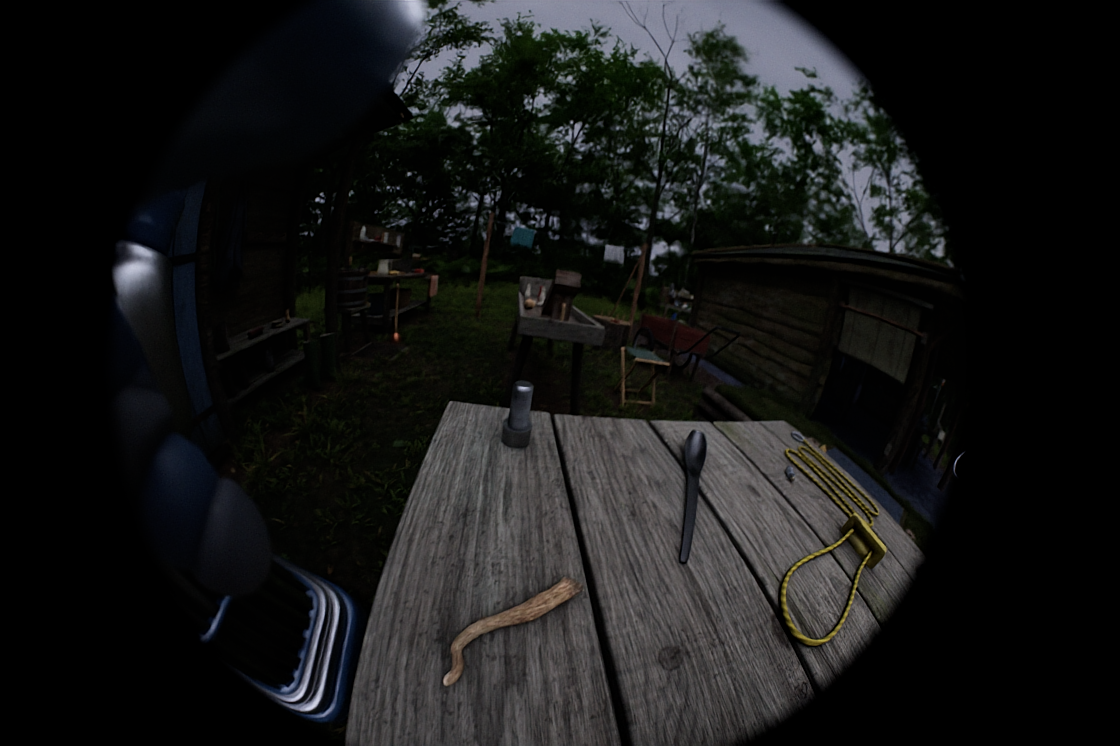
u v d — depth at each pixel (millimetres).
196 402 411
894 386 2273
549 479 227
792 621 51
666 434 329
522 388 249
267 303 1349
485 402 1853
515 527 170
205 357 488
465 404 330
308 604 235
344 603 340
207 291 448
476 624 88
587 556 153
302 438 1012
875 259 909
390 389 1756
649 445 300
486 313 5100
